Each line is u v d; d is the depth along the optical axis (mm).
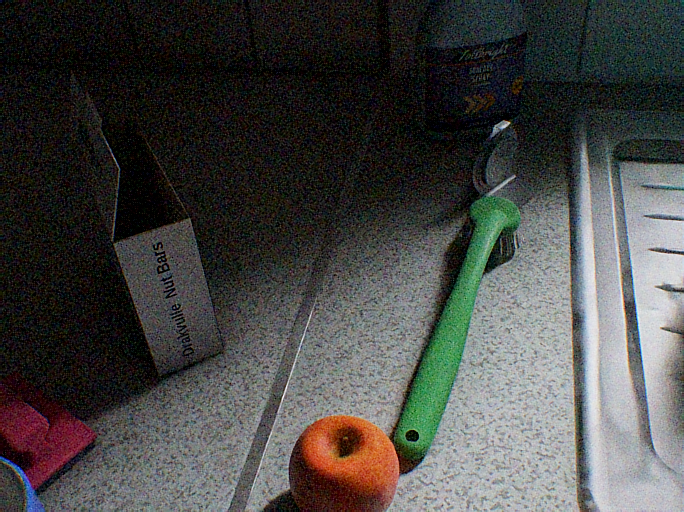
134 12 882
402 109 797
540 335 536
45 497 466
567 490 441
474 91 705
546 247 608
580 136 722
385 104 808
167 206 557
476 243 559
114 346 562
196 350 536
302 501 411
